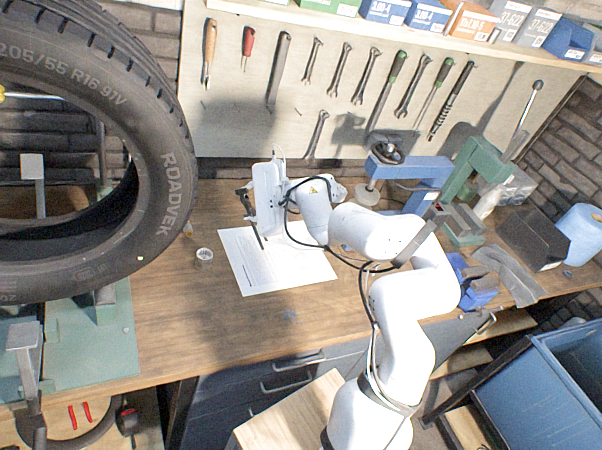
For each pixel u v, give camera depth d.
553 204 2.000
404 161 1.282
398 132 1.638
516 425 1.562
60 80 0.581
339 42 1.258
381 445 0.750
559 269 1.690
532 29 1.323
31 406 0.764
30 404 0.761
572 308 1.952
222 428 1.416
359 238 0.743
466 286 1.326
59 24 0.547
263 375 1.209
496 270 1.546
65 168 1.263
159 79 0.694
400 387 0.695
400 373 0.684
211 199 1.399
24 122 1.120
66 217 0.935
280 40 1.186
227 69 1.192
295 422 1.042
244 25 1.119
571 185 1.921
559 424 1.414
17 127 1.123
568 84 1.802
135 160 0.746
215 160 1.437
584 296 1.900
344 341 1.183
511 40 1.360
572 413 1.372
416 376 0.679
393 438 0.701
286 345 1.083
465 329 1.594
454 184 1.649
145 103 0.644
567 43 1.349
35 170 0.969
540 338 1.473
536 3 1.444
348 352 1.319
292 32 1.181
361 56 1.321
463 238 1.603
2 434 1.399
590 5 1.546
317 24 0.966
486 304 1.417
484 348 2.271
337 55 1.288
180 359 0.977
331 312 1.202
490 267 1.555
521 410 1.538
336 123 1.488
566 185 1.940
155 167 0.746
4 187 1.190
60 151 1.220
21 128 1.129
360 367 1.475
